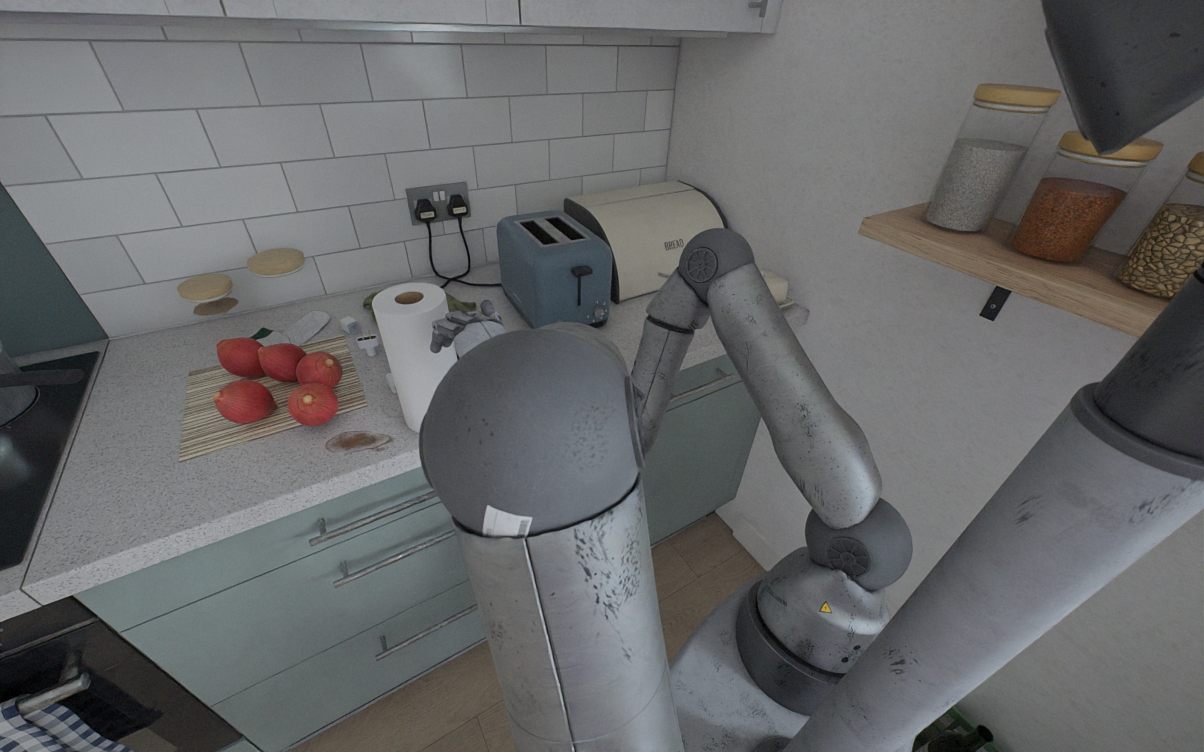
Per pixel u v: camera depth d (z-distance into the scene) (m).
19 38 0.718
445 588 1.049
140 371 0.886
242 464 0.717
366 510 0.814
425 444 0.190
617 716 0.199
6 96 0.738
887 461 1.104
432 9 0.700
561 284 0.938
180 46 0.805
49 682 0.681
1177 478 0.173
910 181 0.892
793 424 0.549
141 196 0.878
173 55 0.806
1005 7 0.714
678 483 1.362
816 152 1.033
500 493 0.170
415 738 1.197
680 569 1.589
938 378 0.953
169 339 0.972
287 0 0.617
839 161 0.996
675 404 1.138
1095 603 0.836
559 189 1.307
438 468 0.181
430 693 1.277
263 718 0.961
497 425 0.169
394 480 0.812
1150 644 0.787
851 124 0.953
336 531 0.753
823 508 0.536
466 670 1.324
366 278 1.164
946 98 0.808
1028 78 0.715
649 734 0.209
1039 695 0.964
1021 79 0.722
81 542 0.606
